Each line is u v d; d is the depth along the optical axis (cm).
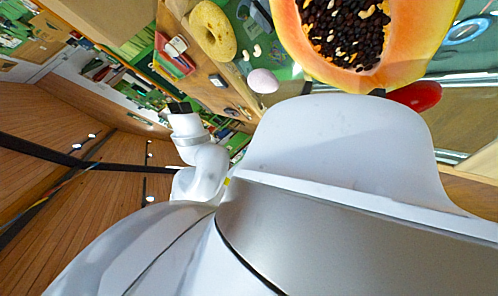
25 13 198.7
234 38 23.9
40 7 134.7
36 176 174.7
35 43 252.8
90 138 314.5
